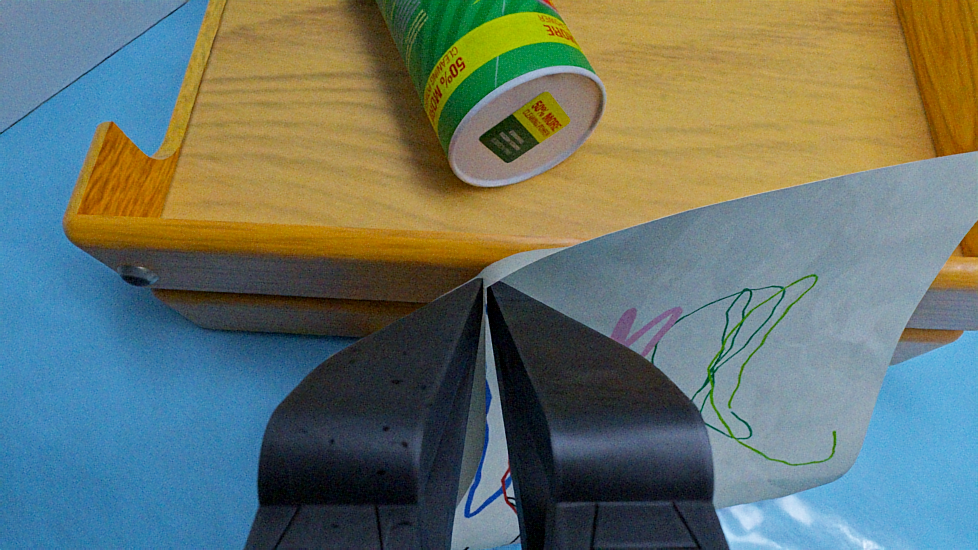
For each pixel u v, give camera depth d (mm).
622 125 272
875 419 291
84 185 212
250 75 286
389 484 70
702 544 67
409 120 275
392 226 254
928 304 213
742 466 235
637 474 70
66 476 285
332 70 287
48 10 340
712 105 276
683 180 261
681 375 210
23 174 352
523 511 103
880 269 187
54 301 320
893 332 211
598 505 71
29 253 331
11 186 348
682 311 185
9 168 353
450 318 112
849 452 239
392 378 84
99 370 305
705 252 160
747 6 299
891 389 296
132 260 220
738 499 248
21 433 293
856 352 214
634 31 294
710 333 196
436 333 103
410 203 258
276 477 70
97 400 299
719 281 175
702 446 71
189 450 289
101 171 219
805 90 279
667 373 208
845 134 269
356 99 280
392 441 71
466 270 209
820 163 263
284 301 260
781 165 263
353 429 72
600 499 71
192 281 237
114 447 290
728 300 184
